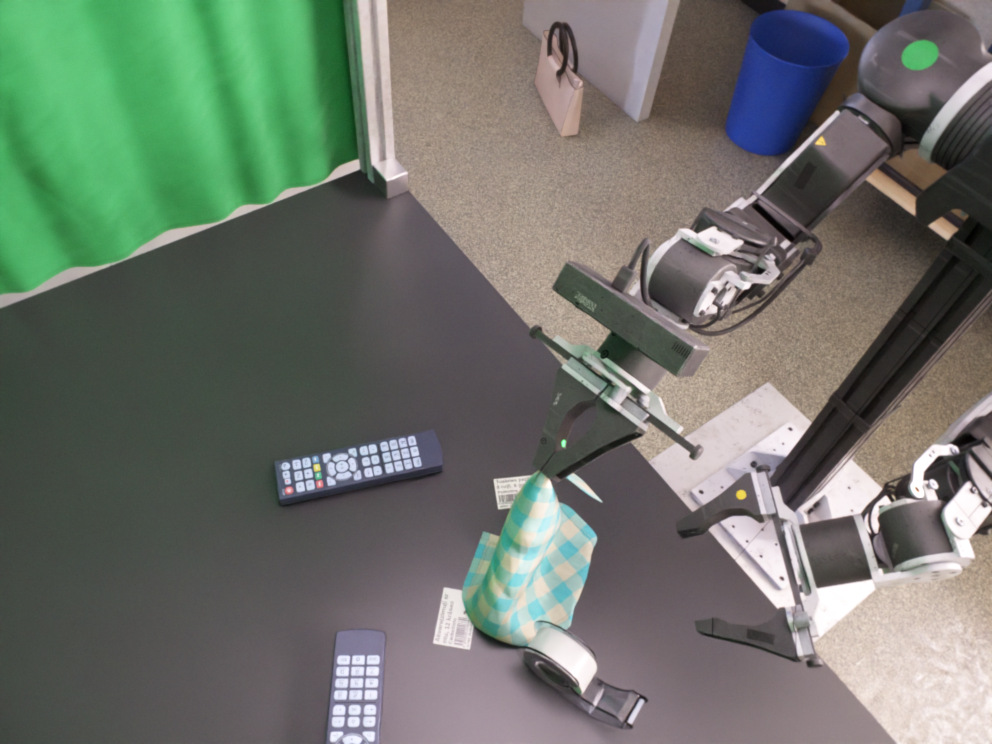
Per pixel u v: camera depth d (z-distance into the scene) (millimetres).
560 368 654
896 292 2220
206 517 853
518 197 2354
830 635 1649
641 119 2590
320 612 801
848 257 2289
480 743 740
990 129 701
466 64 2719
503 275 2173
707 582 843
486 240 2245
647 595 831
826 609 1190
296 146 1094
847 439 1041
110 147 947
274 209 1124
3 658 759
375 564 833
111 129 933
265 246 1083
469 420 942
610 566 847
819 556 663
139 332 988
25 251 978
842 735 763
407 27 2825
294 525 853
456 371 982
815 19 2392
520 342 1013
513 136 2514
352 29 988
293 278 1053
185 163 1012
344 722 724
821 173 773
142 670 760
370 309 1030
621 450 930
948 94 721
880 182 2149
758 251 673
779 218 809
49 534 832
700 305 607
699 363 565
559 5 2655
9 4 770
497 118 2561
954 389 2036
